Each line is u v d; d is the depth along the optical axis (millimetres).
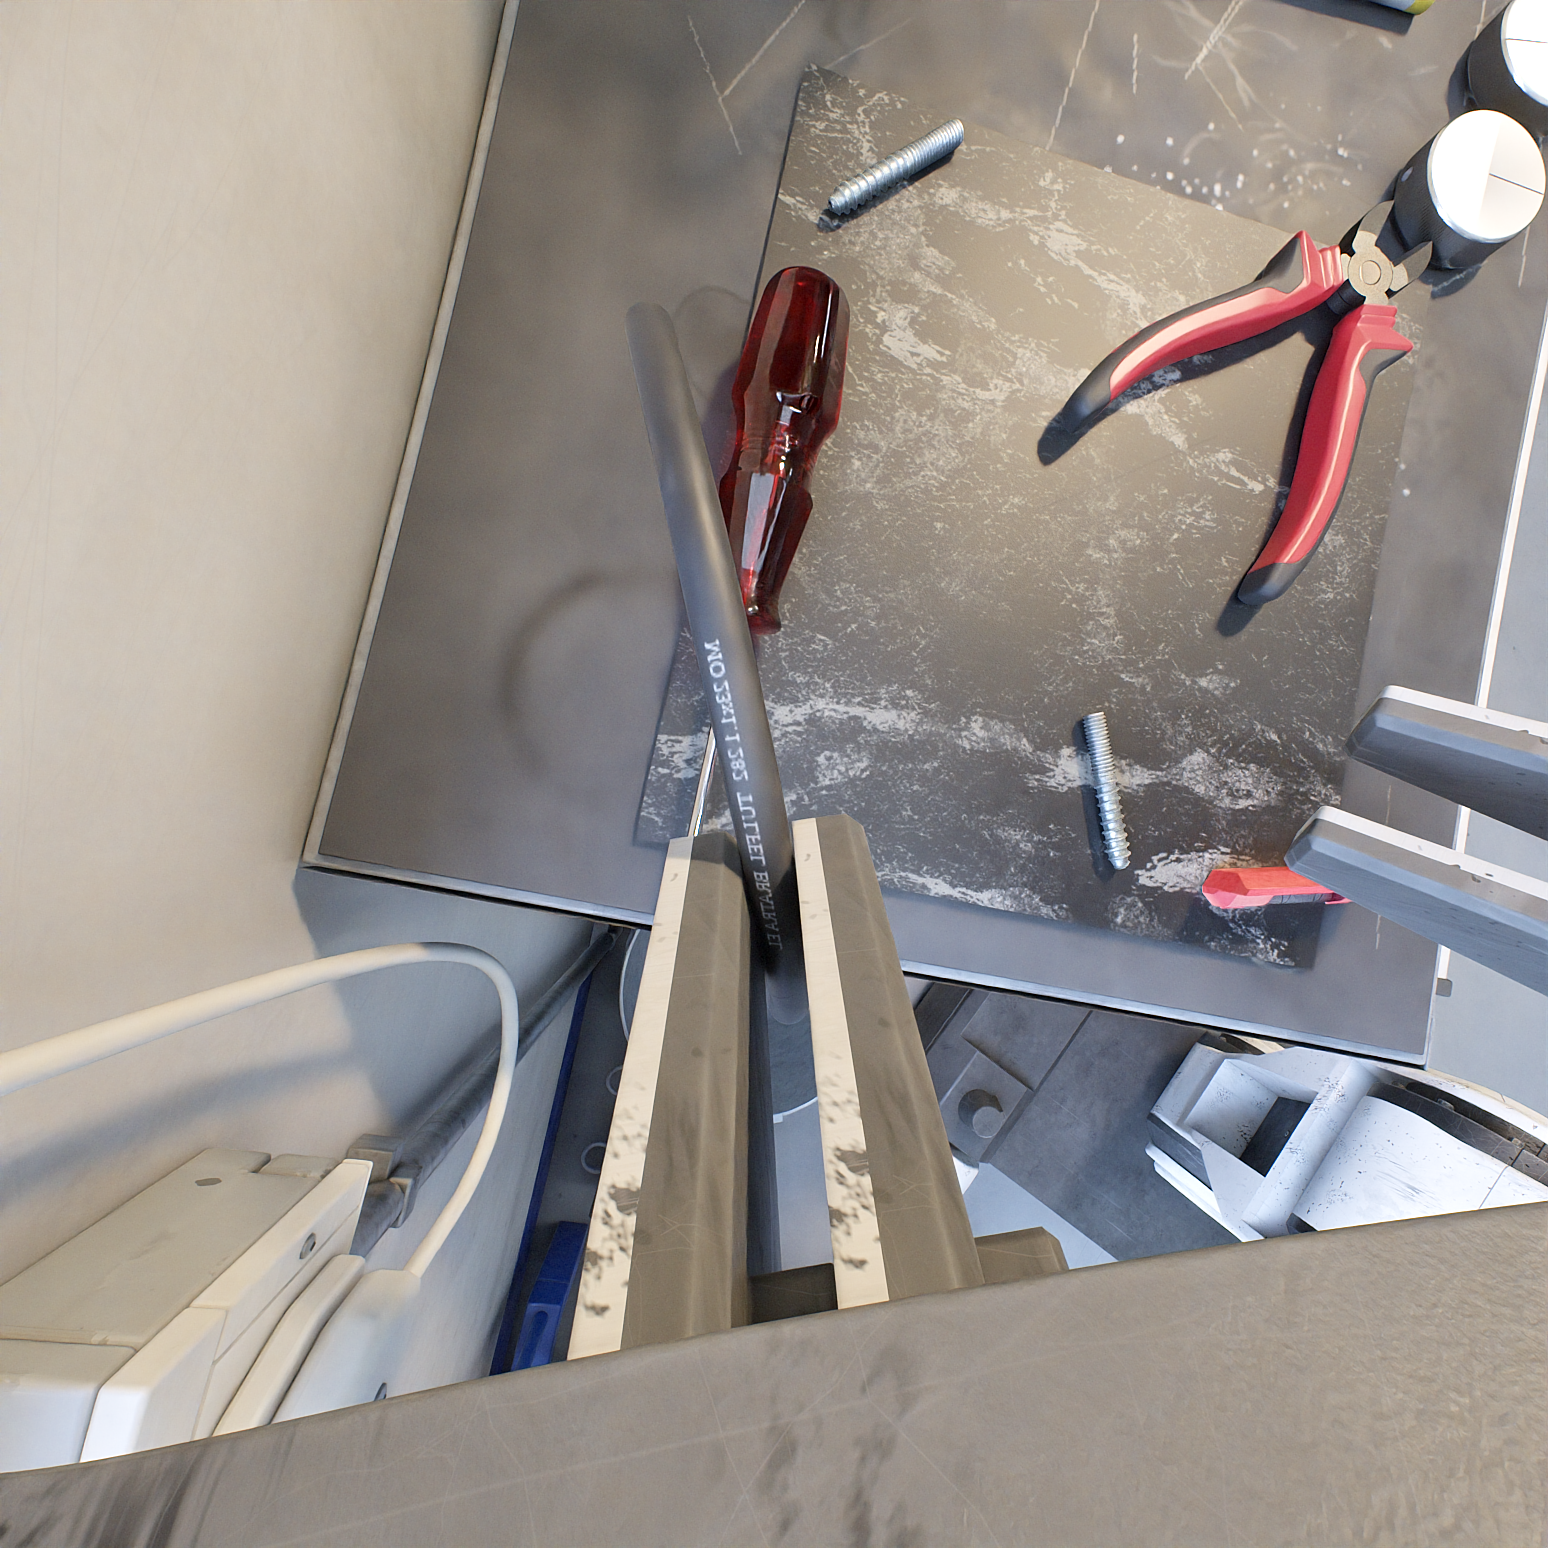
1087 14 274
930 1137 50
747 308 251
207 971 203
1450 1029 1202
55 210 126
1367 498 281
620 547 242
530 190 241
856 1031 59
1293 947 270
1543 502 1265
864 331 253
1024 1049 892
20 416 127
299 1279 197
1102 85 274
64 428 134
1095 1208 921
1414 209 281
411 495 232
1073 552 262
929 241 258
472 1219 595
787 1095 807
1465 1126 471
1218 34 282
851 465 251
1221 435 273
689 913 76
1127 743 263
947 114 261
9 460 127
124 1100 185
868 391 253
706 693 79
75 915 158
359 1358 189
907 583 252
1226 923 266
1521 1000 1223
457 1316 624
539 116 243
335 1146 309
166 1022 153
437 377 235
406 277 226
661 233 247
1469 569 291
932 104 264
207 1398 166
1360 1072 585
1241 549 273
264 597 192
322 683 226
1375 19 293
